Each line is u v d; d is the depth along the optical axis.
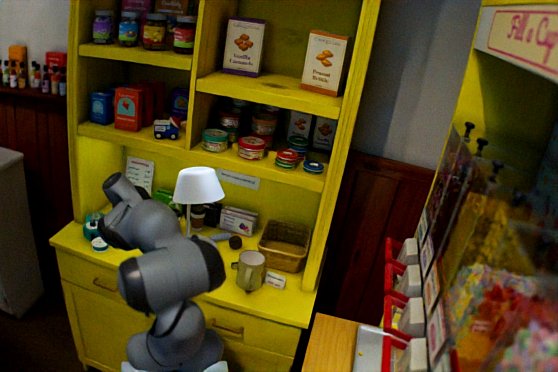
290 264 1.621
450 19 1.391
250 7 1.498
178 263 0.757
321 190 1.372
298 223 1.849
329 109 1.253
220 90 1.301
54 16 1.712
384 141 1.652
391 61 1.513
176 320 0.754
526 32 0.616
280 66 1.574
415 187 1.679
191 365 0.973
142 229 0.788
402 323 0.960
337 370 1.248
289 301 1.492
